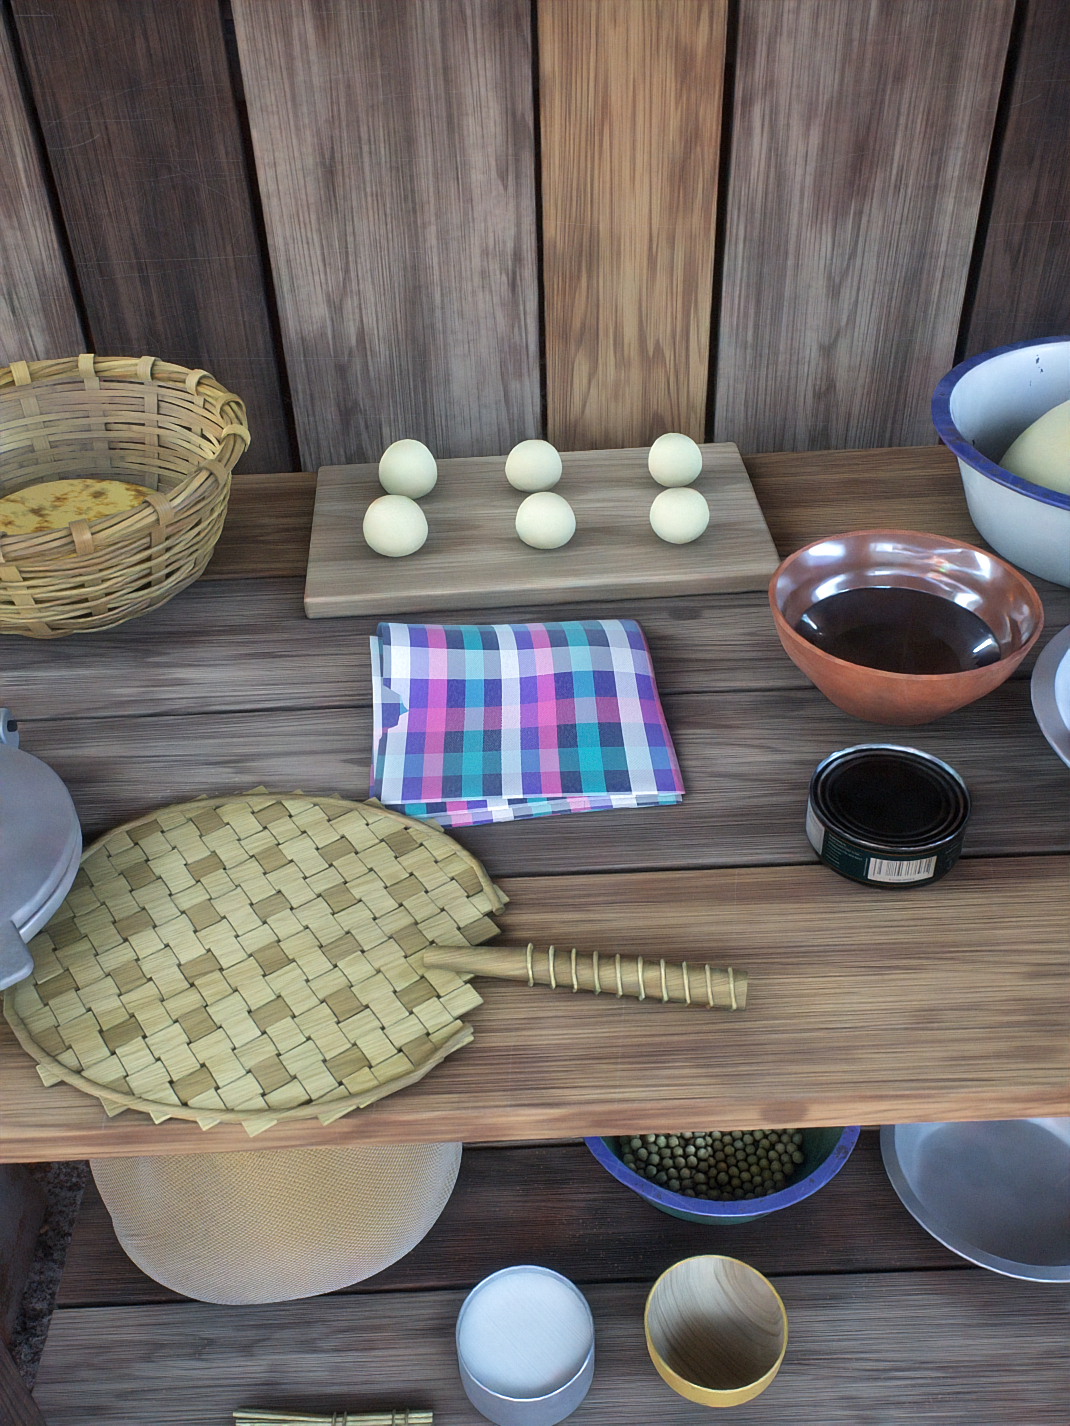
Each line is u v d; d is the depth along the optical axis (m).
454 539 0.993
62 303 1.106
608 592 0.950
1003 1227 1.209
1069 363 1.050
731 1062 0.653
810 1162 1.248
